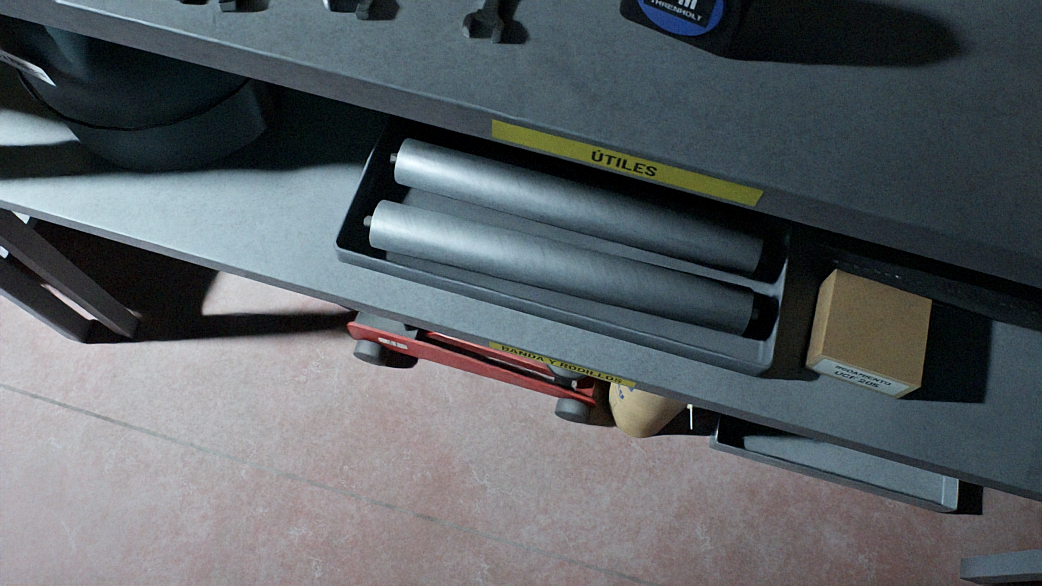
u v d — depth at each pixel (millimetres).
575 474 1305
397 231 792
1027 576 1114
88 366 1340
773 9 477
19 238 1016
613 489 1298
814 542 1277
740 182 431
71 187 852
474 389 1355
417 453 1307
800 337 820
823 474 1284
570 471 1306
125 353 1352
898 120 448
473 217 855
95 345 1355
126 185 856
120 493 1258
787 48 465
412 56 450
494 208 840
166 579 1210
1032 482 769
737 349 808
